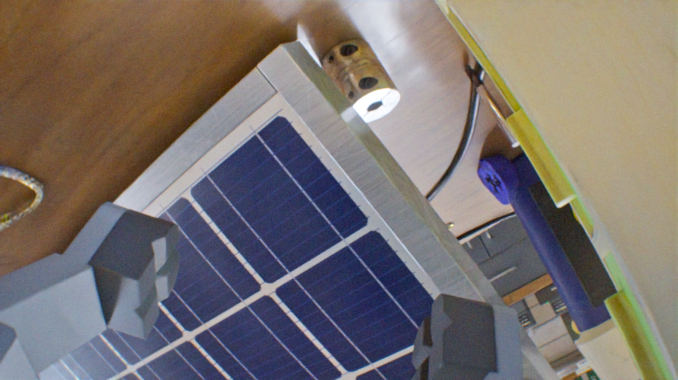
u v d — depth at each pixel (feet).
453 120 1.126
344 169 0.650
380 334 0.735
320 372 0.792
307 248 0.713
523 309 6.081
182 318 0.828
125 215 0.278
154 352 0.884
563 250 1.429
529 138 0.566
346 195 0.669
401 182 0.665
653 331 0.326
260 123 0.664
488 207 2.049
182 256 0.778
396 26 0.736
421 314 0.705
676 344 0.309
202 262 0.771
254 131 0.670
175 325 0.840
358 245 0.691
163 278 0.293
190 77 0.654
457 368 0.246
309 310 0.751
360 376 0.774
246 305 0.779
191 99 0.696
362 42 0.725
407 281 0.692
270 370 0.819
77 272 0.236
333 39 0.707
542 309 7.358
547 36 0.404
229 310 0.792
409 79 0.891
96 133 0.666
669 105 0.344
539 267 5.783
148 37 0.557
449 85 0.970
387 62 0.815
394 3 0.685
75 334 0.256
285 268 0.735
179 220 0.754
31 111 0.565
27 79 0.517
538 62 0.404
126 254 0.256
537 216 1.494
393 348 0.738
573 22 0.394
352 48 0.713
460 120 1.142
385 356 0.748
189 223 0.751
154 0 0.512
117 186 0.808
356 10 0.669
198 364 0.861
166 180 0.729
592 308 1.360
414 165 1.277
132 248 0.260
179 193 0.737
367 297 0.717
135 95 0.636
